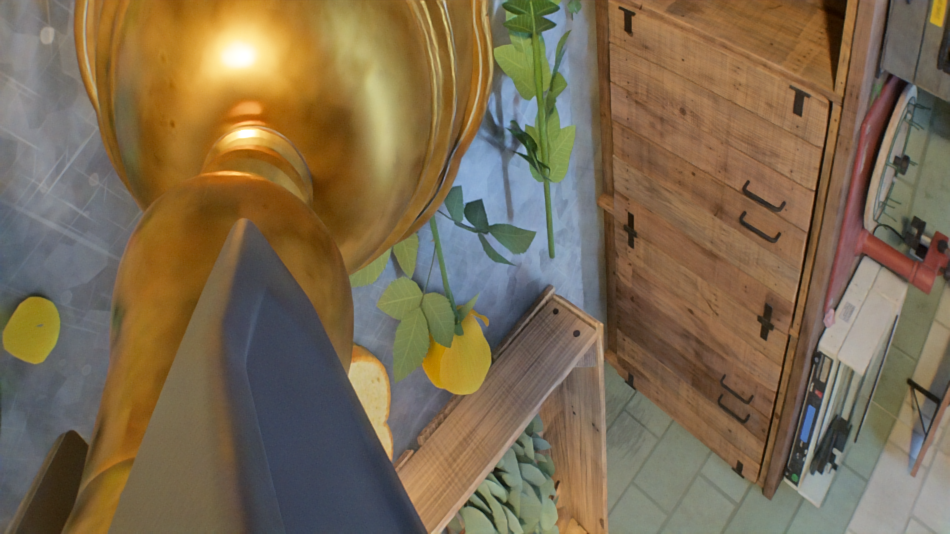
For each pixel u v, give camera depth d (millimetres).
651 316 2572
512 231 557
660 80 1979
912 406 2517
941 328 2250
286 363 62
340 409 68
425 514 589
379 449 70
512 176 613
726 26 1795
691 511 2575
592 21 2144
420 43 128
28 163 309
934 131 1961
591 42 2178
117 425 63
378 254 156
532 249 677
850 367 1983
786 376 2162
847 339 2028
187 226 78
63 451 78
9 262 317
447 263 588
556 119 580
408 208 148
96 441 64
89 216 345
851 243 1911
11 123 296
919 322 2322
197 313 57
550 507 692
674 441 2765
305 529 50
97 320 367
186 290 74
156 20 106
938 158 1988
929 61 1395
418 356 510
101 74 123
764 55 1693
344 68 111
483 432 629
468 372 566
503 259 522
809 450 2312
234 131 107
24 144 305
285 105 108
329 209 118
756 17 1801
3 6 275
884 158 1658
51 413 361
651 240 2363
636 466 2731
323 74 109
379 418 557
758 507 2527
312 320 75
